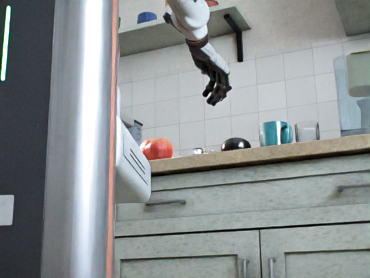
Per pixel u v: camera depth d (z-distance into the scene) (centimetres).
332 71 195.7
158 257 139.8
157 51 230.1
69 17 63.8
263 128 146.2
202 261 135.3
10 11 64.6
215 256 134.2
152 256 140.6
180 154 213.0
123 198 92.8
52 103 61.1
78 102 61.0
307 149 128.1
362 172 124.7
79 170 59.0
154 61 229.5
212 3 211.4
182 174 143.0
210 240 135.1
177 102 219.4
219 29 213.6
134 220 146.3
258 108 204.1
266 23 212.0
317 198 127.5
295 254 126.3
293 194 130.1
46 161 59.1
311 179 129.2
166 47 228.7
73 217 57.4
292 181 131.0
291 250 126.2
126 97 230.4
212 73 169.6
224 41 217.8
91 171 59.6
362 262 119.9
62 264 56.0
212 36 219.3
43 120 60.4
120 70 235.8
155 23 209.3
